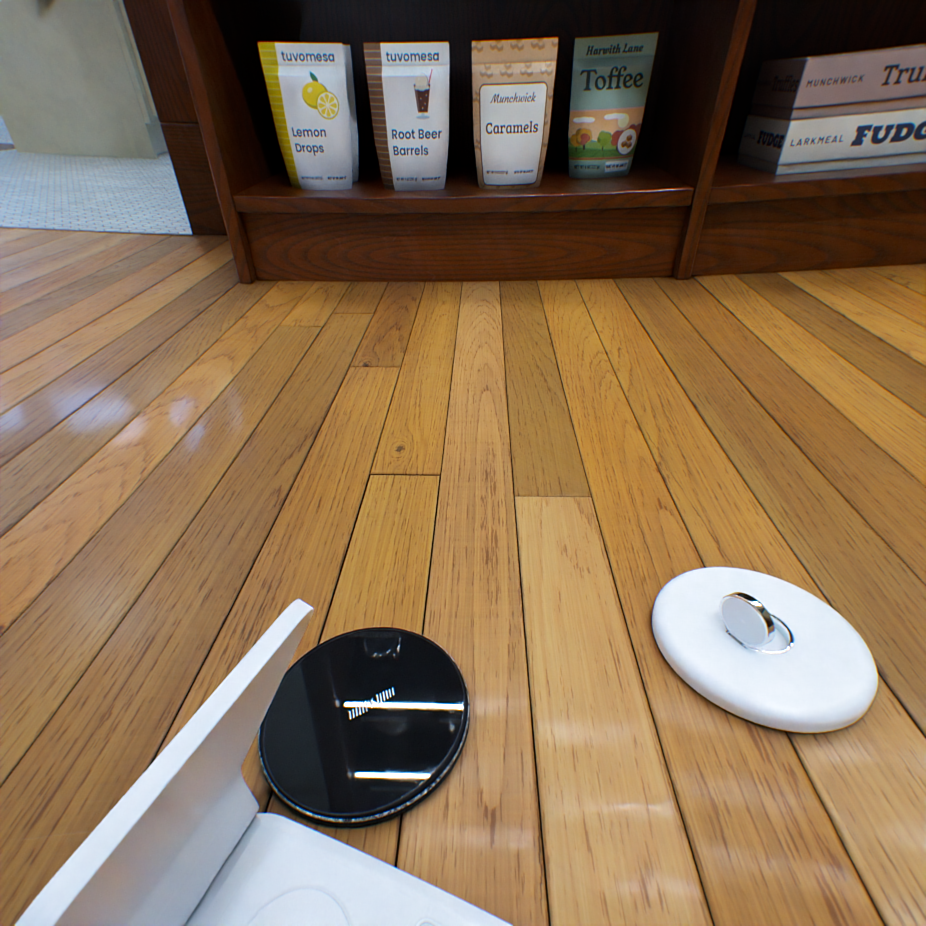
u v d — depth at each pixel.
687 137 0.868
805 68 0.807
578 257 0.895
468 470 0.472
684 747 0.277
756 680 0.292
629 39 0.867
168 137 1.108
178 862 0.216
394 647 0.317
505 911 0.227
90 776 0.274
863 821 0.255
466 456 0.490
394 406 0.570
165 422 0.549
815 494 0.437
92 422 0.550
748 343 0.679
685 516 0.418
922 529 0.404
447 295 0.865
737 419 0.533
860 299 0.783
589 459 0.483
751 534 0.401
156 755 0.282
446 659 0.310
